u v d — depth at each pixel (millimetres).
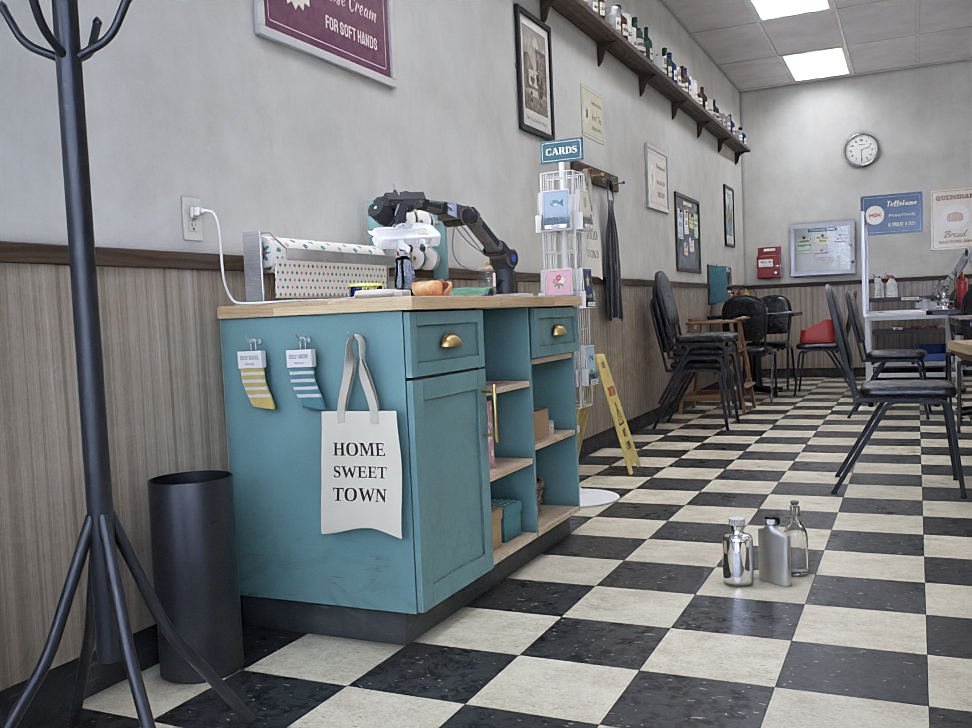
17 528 1992
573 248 5266
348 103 3189
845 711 1907
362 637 2457
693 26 7870
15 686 1981
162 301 2384
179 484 2176
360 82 3260
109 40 1697
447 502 2507
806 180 10145
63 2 1682
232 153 2642
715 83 9123
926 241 9693
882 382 4173
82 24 2171
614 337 5944
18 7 2016
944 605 2530
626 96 6283
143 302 2326
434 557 2435
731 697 1999
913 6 7587
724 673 2130
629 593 2760
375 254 2926
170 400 2405
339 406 2370
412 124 3594
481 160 4163
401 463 2304
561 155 4087
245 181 2692
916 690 1993
